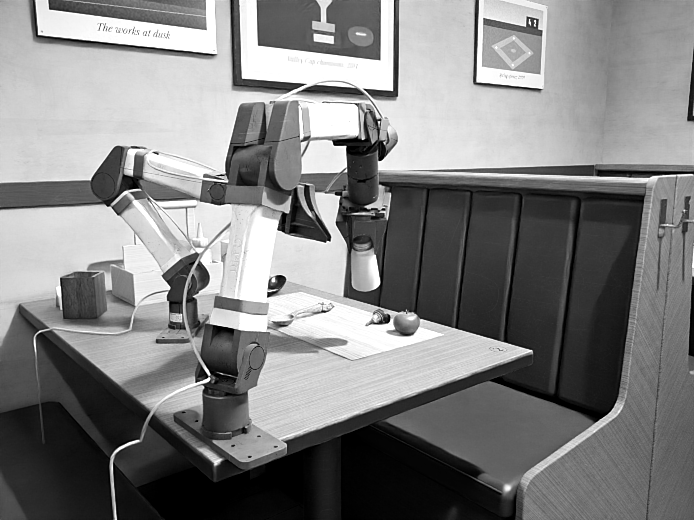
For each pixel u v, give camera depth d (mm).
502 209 1769
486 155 2763
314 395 997
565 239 1616
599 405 1540
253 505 2011
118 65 1702
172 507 1981
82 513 1148
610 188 1508
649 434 1552
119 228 1763
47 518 1133
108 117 1703
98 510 1158
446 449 1391
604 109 3349
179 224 1877
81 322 1429
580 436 1348
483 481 1273
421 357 1179
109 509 1161
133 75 1731
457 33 2541
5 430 1492
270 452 787
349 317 1458
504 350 1218
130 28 1692
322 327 1376
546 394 1660
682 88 3040
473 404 1637
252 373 828
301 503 2022
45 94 1596
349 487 1707
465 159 2676
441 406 1625
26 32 1550
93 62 1660
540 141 3011
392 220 2118
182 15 1779
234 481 2121
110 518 1132
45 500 1192
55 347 1694
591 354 1557
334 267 2287
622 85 3267
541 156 3033
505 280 1761
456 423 1523
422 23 2409
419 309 2017
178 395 999
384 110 2343
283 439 850
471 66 2622
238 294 831
